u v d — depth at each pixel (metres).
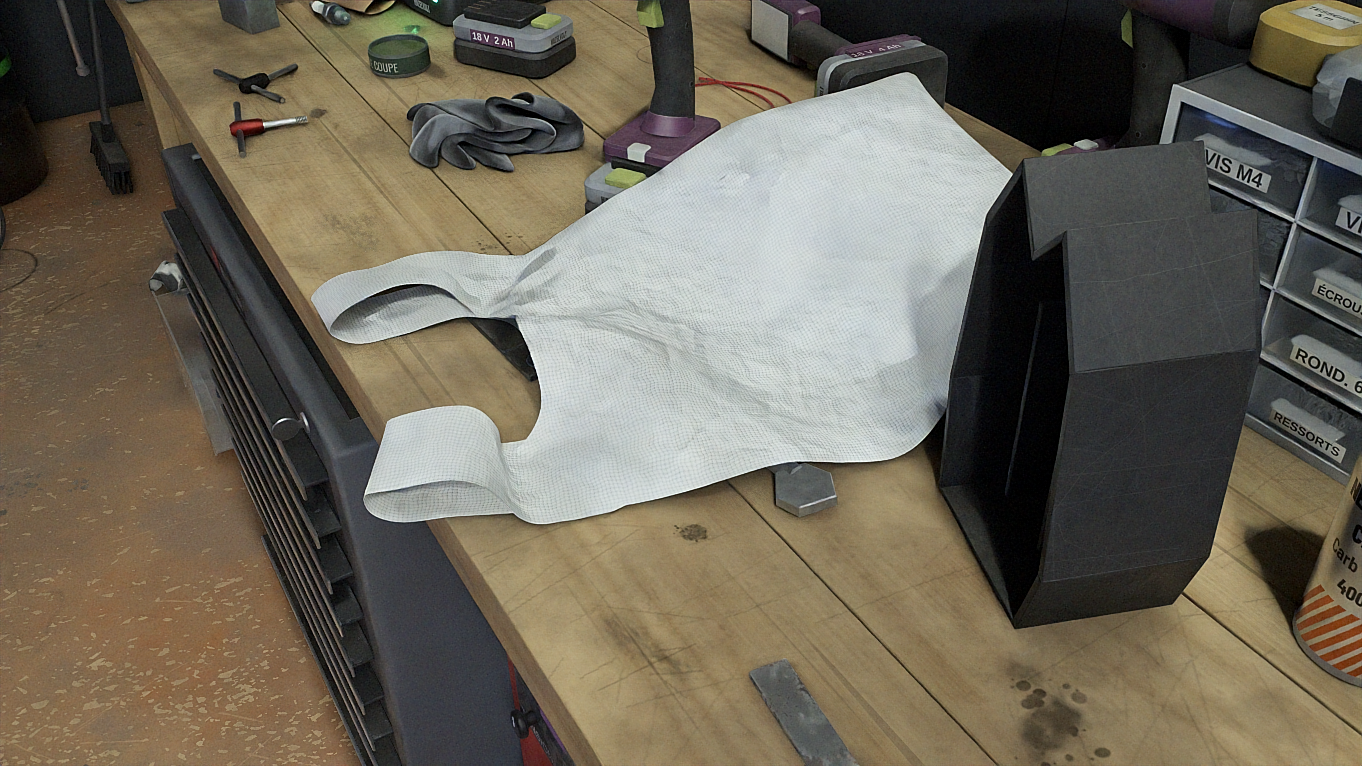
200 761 1.729
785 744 0.582
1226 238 0.535
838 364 0.814
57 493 2.201
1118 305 0.531
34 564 2.055
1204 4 0.784
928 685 0.609
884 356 0.808
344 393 1.066
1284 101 0.710
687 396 0.755
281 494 1.238
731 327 0.846
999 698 0.602
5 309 2.705
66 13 1.464
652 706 0.601
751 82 1.229
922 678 0.613
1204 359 0.541
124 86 3.584
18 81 3.433
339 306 0.850
